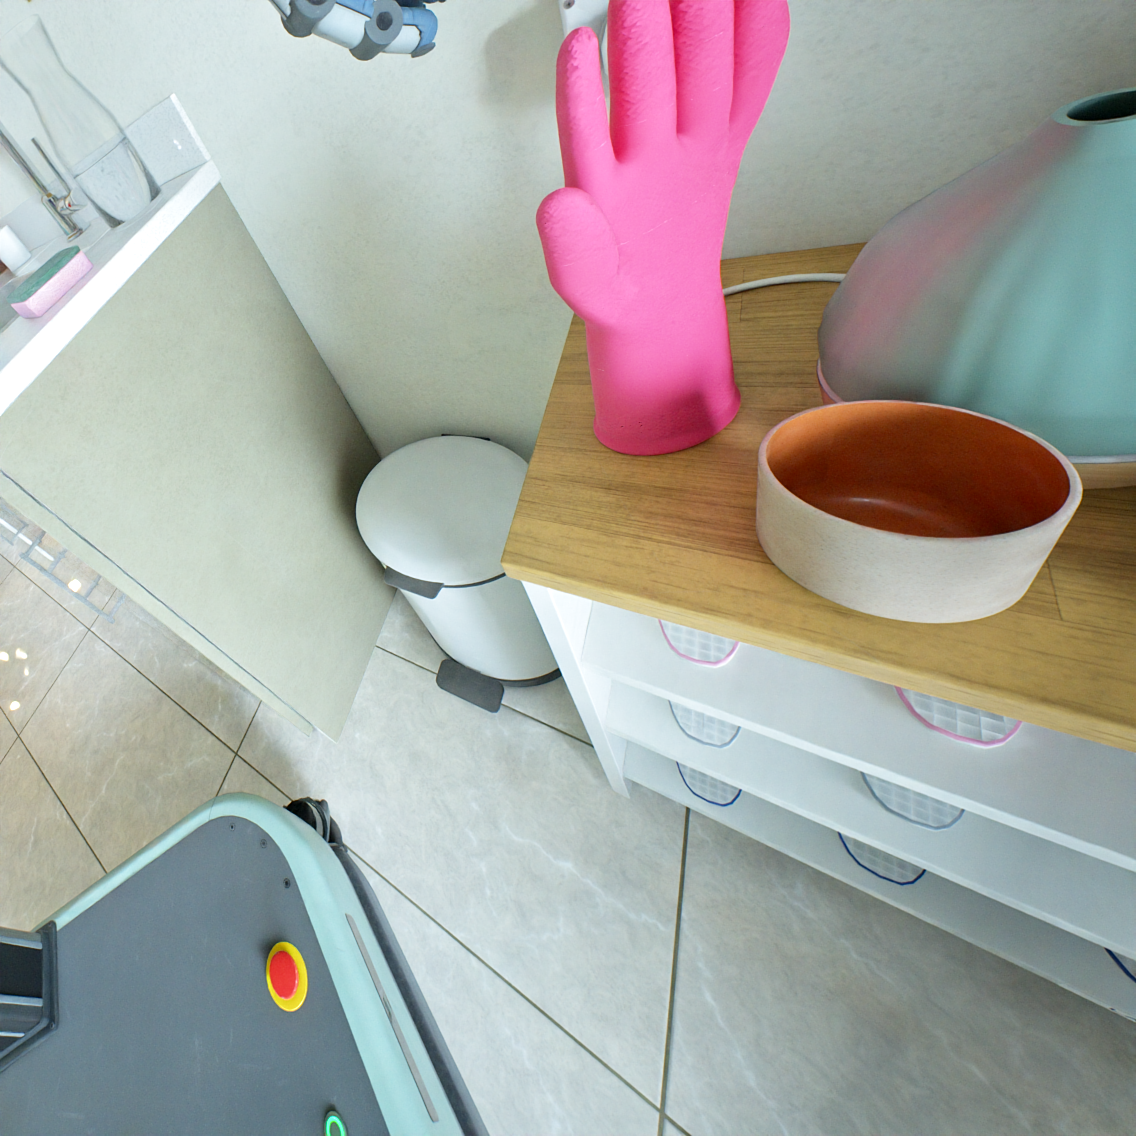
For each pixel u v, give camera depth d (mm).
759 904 539
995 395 219
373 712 873
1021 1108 409
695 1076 493
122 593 610
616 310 273
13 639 1578
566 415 401
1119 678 195
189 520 630
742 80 236
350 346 769
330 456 833
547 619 397
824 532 222
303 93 514
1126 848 258
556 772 695
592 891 607
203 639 656
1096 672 198
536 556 341
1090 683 197
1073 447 217
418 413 800
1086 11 258
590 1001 555
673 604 284
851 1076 454
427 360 701
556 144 427
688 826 601
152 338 584
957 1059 435
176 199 604
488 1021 583
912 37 292
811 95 329
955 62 290
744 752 452
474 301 588
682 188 256
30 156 855
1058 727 203
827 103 328
